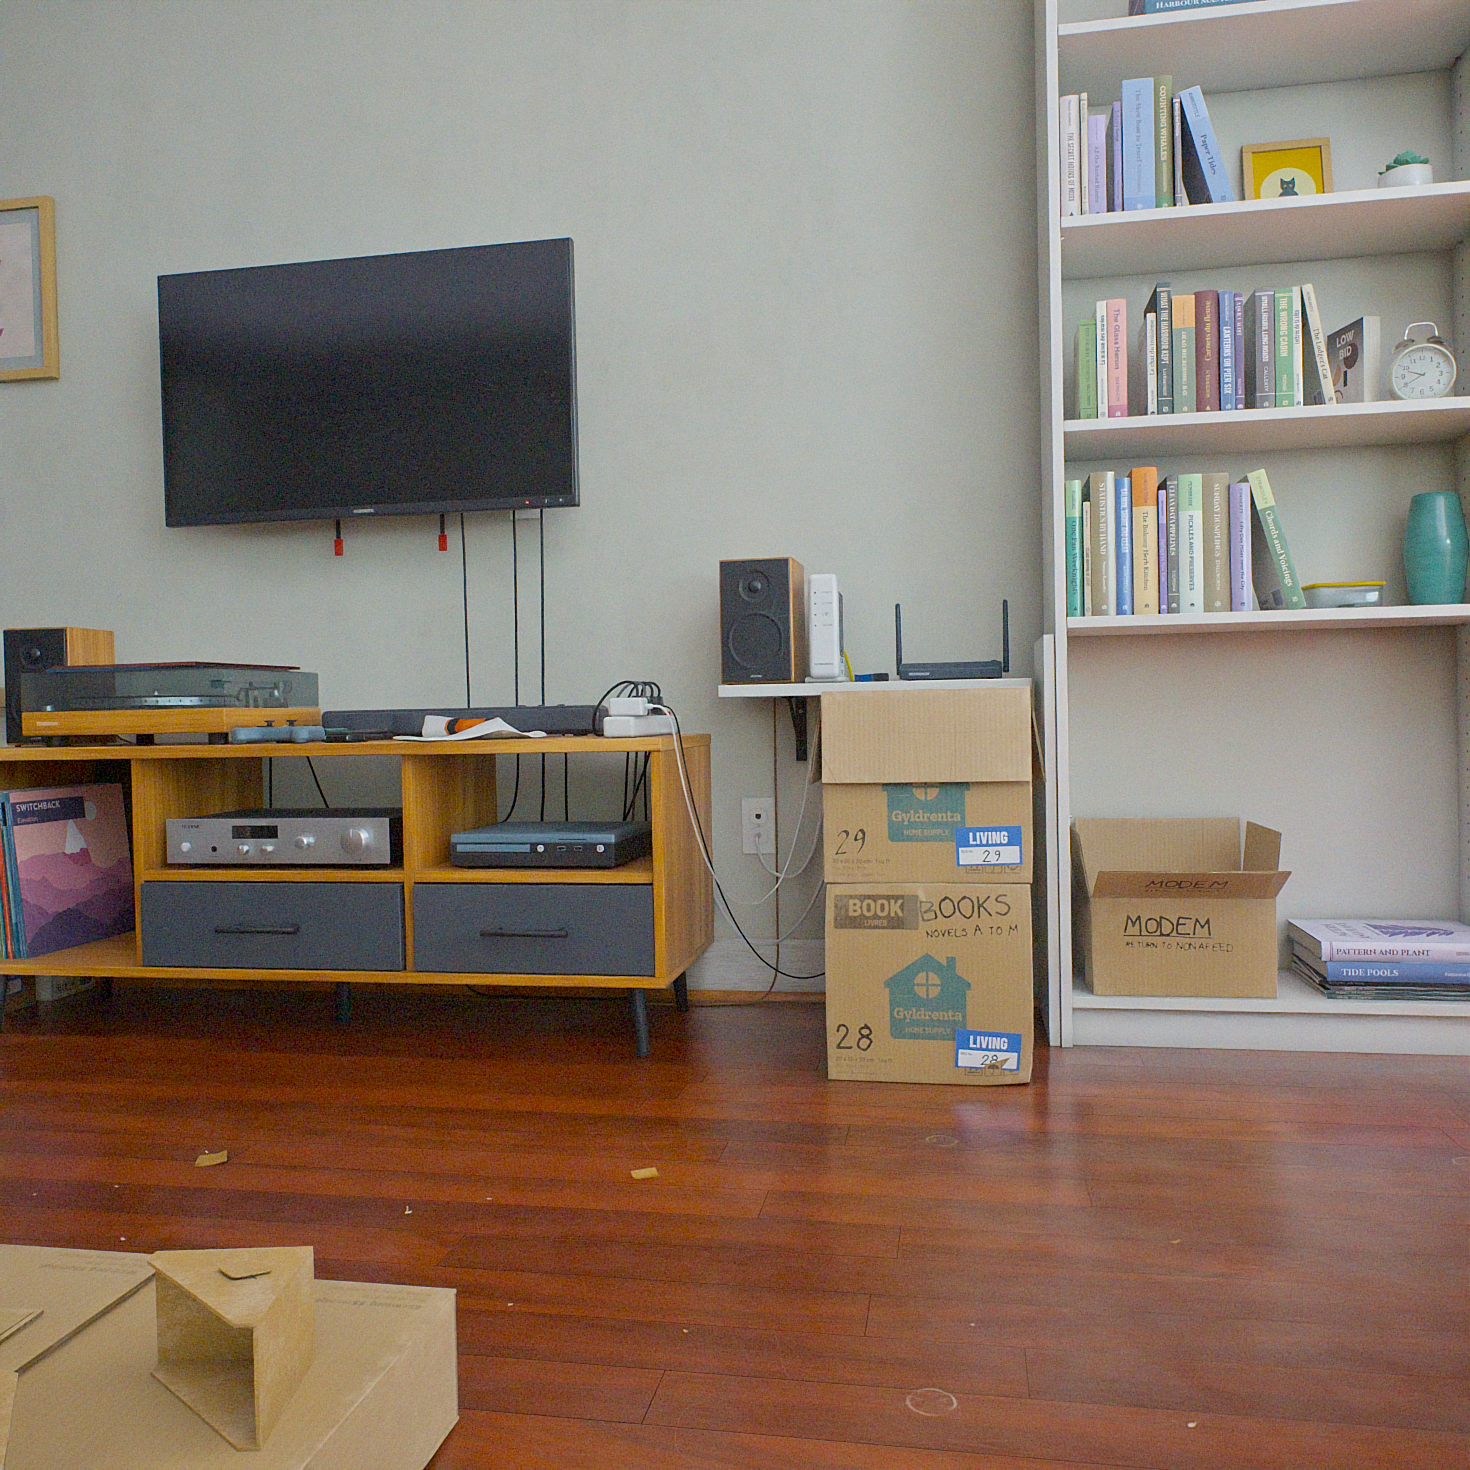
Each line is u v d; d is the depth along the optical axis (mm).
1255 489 2049
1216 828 2277
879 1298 1206
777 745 2481
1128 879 2007
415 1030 2284
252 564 2680
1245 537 2049
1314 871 2263
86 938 2459
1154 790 2311
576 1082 1939
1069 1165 1546
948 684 2193
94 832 2518
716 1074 1967
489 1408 1027
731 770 2499
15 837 2309
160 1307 890
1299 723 2263
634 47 2505
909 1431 982
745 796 2494
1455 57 2154
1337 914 2258
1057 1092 1840
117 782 2652
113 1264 1040
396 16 2596
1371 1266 1253
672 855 2093
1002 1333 1134
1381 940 2039
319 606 2654
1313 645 2256
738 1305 1197
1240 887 2007
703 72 2480
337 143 2625
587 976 2055
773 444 2470
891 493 2430
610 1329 1155
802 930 2479
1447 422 2059
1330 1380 1044
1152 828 2295
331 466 2484
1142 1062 1987
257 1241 1367
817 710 2435
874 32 2418
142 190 2710
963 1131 1678
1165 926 2069
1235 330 2050
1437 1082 1852
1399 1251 1286
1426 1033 1998
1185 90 2052
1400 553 2226
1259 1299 1189
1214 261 2236
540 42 2540
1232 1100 1787
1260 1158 1557
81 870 2468
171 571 2716
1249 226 2075
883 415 2430
